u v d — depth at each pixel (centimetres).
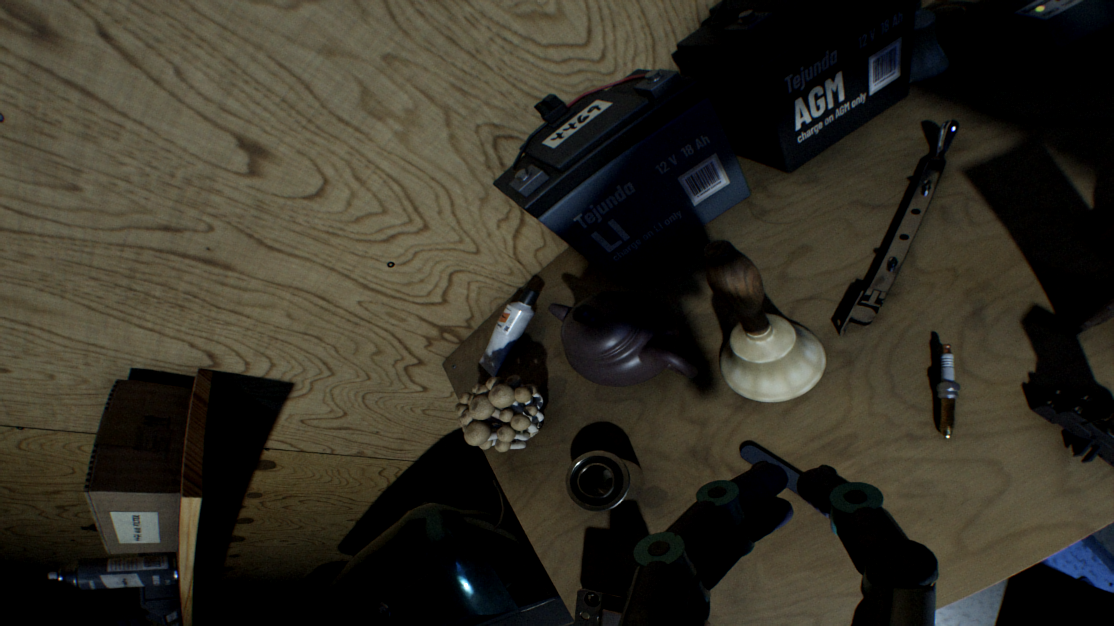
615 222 26.7
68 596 54.9
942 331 19.0
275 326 33.2
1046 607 44.3
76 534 41.6
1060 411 13.4
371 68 14.8
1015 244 15.0
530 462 39.5
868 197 20.9
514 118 22.4
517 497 40.1
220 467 48.4
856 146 20.7
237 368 35.3
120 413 24.5
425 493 89.4
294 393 43.4
